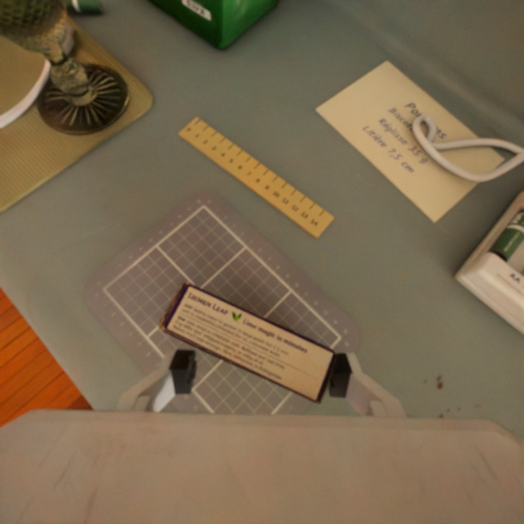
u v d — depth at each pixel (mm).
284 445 104
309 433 109
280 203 245
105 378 204
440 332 224
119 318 215
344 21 313
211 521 84
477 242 246
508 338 225
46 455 100
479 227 250
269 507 88
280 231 242
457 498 91
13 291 219
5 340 997
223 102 276
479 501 90
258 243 236
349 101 281
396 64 299
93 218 238
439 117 280
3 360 979
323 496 91
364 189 256
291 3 317
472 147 272
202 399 202
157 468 97
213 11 258
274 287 226
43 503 88
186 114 270
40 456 100
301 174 258
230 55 293
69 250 230
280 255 233
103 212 240
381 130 273
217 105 275
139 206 243
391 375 214
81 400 956
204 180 252
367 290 231
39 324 213
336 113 276
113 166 252
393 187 258
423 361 217
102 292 219
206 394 203
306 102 280
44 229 234
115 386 203
